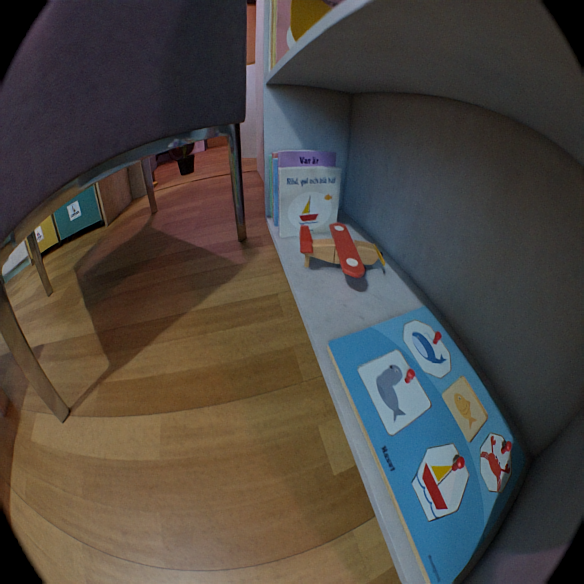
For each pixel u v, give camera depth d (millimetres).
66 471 140
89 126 161
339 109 506
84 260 598
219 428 269
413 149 341
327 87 445
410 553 113
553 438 89
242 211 606
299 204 485
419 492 149
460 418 200
